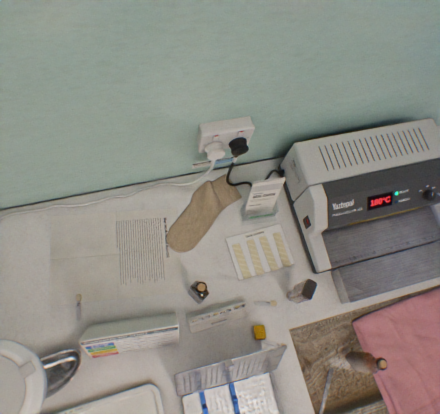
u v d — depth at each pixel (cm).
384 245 95.6
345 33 63.2
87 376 80.9
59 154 74.6
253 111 78.9
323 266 90.9
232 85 68.4
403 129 95.7
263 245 95.6
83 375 80.9
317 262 91.0
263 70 66.7
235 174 101.6
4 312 82.7
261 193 89.3
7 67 51.0
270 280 93.4
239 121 79.6
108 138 73.9
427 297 95.4
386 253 95.1
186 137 81.7
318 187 86.8
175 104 69.2
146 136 76.9
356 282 91.3
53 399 78.6
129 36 51.6
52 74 54.3
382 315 92.4
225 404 82.8
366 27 63.2
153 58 56.7
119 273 88.8
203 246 93.9
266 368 80.7
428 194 91.8
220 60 61.2
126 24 49.6
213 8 50.9
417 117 105.8
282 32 58.9
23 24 45.5
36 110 60.6
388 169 91.2
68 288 86.2
